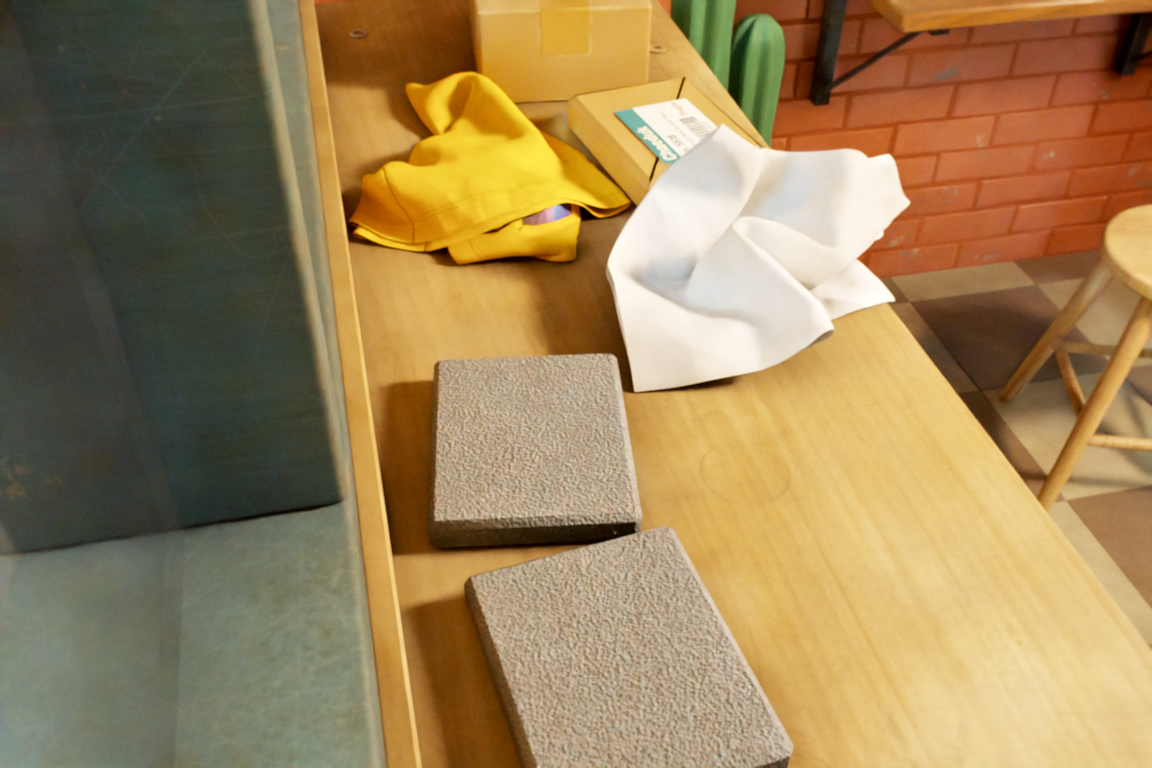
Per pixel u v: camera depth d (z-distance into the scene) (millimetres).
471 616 573
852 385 731
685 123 935
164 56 264
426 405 710
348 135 987
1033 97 2189
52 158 274
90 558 356
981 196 2321
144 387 325
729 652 540
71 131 271
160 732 308
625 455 645
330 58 1111
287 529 366
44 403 320
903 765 519
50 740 306
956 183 2288
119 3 254
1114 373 1712
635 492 625
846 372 741
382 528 535
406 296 801
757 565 611
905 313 2313
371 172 937
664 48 1136
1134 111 2271
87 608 340
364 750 305
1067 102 2214
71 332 307
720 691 523
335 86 1062
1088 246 2492
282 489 364
